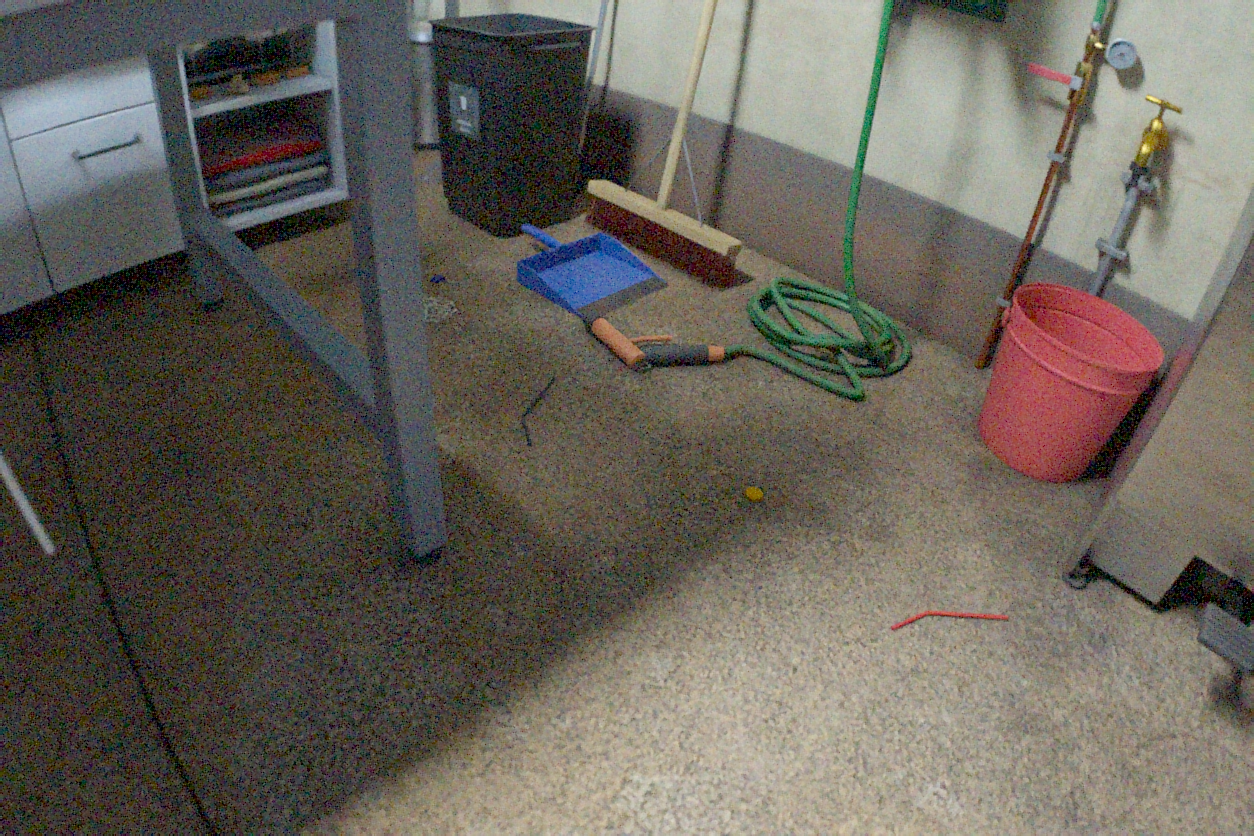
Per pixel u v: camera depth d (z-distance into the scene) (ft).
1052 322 3.834
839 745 2.368
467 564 2.923
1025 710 2.479
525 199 5.322
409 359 2.307
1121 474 2.722
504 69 4.550
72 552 2.696
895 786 2.238
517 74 4.619
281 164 4.956
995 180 4.013
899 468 3.618
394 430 2.441
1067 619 2.848
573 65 4.906
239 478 3.182
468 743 2.290
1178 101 3.024
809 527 3.239
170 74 3.408
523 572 2.916
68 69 1.175
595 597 2.844
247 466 3.252
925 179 4.359
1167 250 3.387
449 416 3.680
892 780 2.257
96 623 2.440
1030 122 3.700
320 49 4.758
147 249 4.336
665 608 2.825
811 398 4.056
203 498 3.054
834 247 5.051
